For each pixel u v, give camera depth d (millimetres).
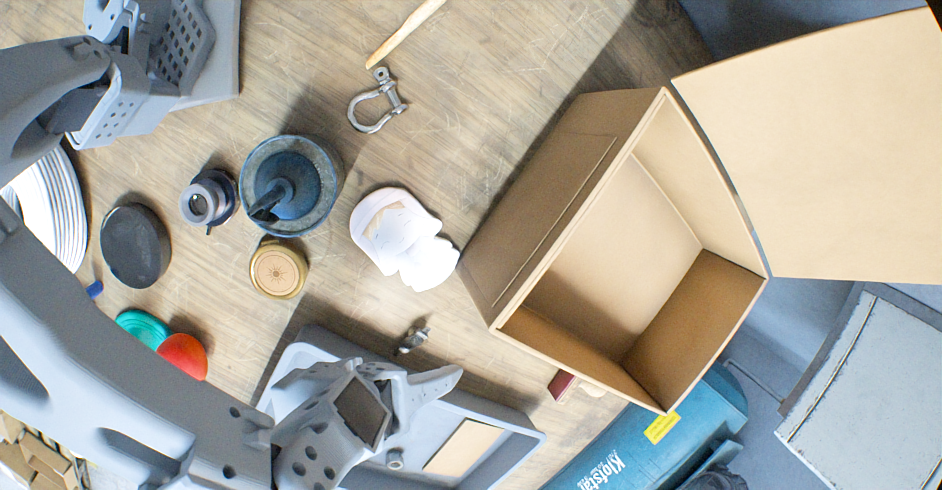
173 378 70
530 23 249
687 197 298
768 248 254
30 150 65
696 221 331
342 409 124
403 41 234
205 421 71
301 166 196
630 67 281
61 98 73
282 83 223
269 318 287
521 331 248
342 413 122
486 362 361
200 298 262
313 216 215
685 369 326
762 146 172
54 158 151
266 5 195
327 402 119
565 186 221
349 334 311
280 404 162
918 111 63
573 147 237
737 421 973
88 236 207
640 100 196
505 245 247
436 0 218
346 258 286
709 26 272
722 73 148
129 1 104
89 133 102
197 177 217
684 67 293
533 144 289
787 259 247
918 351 192
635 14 262
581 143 231
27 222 139
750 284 302
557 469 487
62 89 62
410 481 395
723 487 844
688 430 1030
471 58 251
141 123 147
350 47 226
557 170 240
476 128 273
